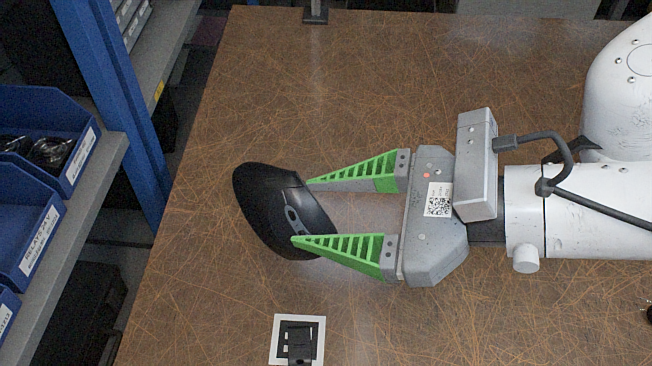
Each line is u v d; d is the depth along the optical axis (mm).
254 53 1178
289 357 719
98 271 1099
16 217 778
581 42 1201
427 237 426
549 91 1096
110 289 1087
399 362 737
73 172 807
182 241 864
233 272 828
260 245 859
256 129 1027
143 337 761
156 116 1364
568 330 766
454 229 423
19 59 939
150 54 1077
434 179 460
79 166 823
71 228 770
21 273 693
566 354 744
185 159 978
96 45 774
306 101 1078
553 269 830
